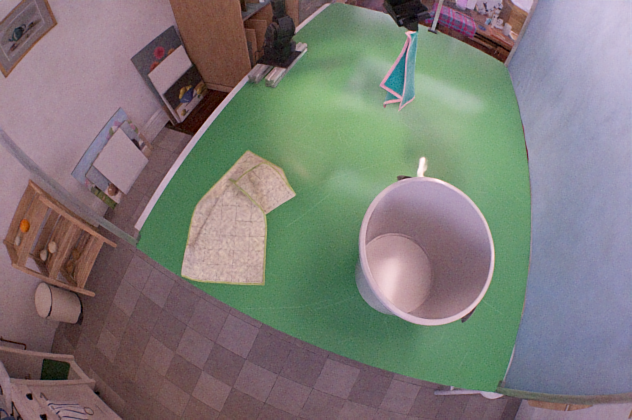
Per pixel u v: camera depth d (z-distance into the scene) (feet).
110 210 5.453
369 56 3.400
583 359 0.815
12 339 2.374
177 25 4.986
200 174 2.561
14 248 2.606
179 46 5.407
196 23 4.830
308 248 2.252
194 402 3.798
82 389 2.979
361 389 3.985
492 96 3.187
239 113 2.896
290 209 2.398
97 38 3.167
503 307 1.963
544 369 1.205
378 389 3.969
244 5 4.559
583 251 1.291
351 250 2.241
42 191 3.228
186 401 3.790
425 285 2.085
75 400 2.467
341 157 2.624
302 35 3.656
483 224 1.476
